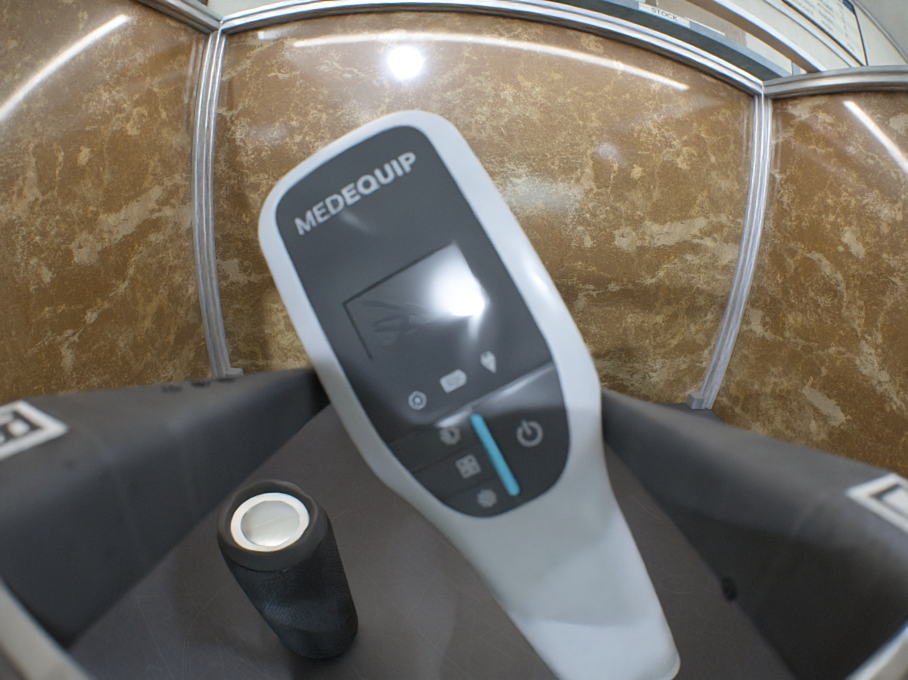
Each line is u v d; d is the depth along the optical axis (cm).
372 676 21.7
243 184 50.9
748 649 20.2
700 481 5.1
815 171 36.3
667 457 6.3
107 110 24.0
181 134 40.9
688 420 6.9
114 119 25.9
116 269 33.9
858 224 29.4
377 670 22.4
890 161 20.0
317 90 45.7
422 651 24.8
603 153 50.8
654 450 6.8
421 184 8.5
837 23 54.2
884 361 26.1
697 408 67.5
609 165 51.6
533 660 24.1
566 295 60.3
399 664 23.2
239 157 49.0
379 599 29.6
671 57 42.7
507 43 43.6
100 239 29.9
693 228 55.5
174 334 49.0
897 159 18.5
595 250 57.3
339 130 48.7
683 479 5.6
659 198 53.6
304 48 42.3
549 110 48.2
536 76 45.9
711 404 67.1
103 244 30.6
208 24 33.1
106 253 31.5
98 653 12.6
